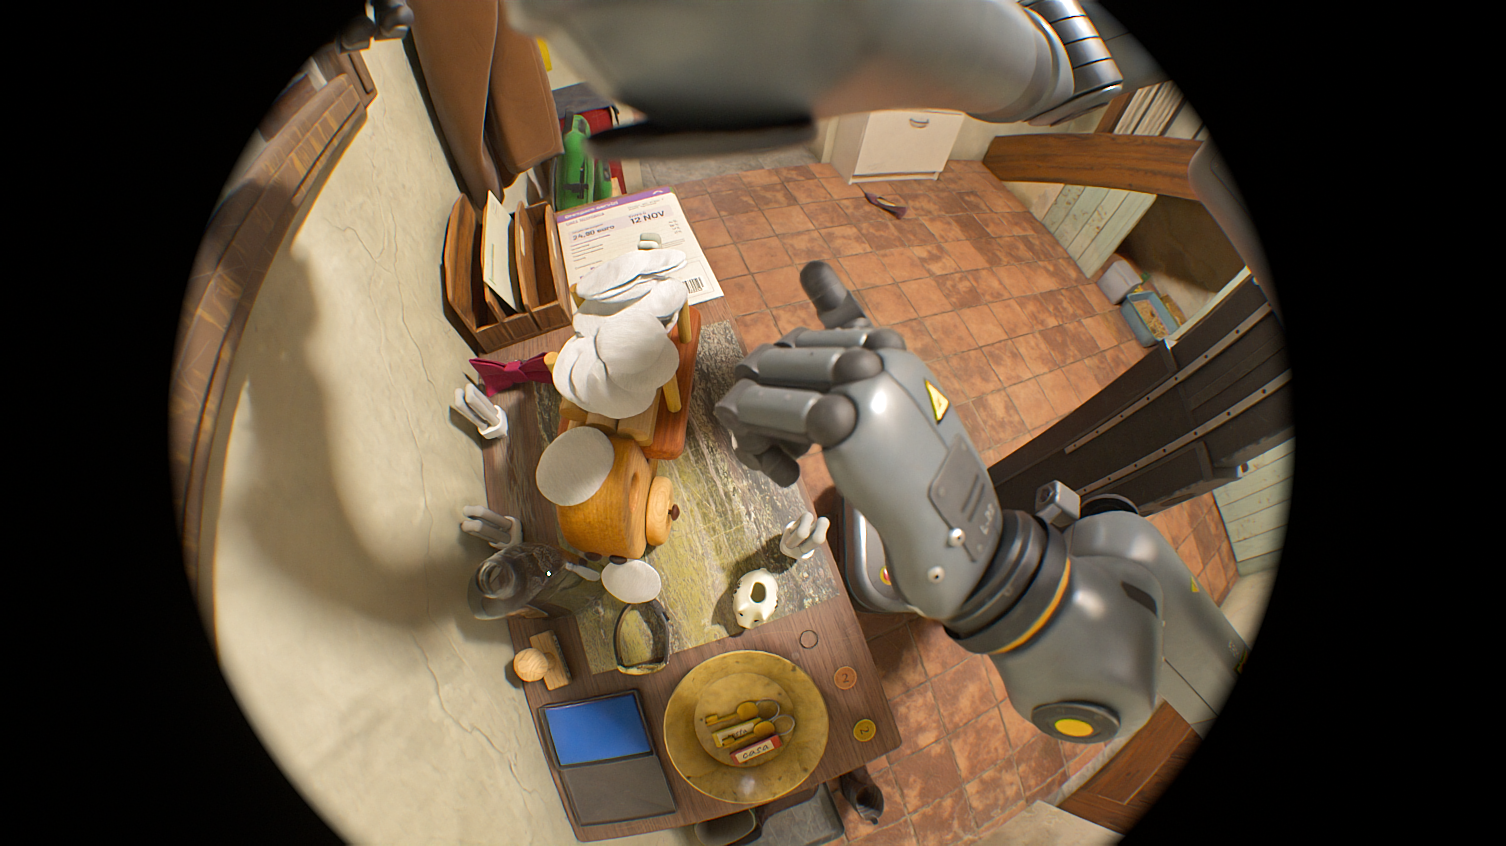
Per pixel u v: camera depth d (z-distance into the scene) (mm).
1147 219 1751
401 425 319
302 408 192
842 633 410
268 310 163
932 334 1570
